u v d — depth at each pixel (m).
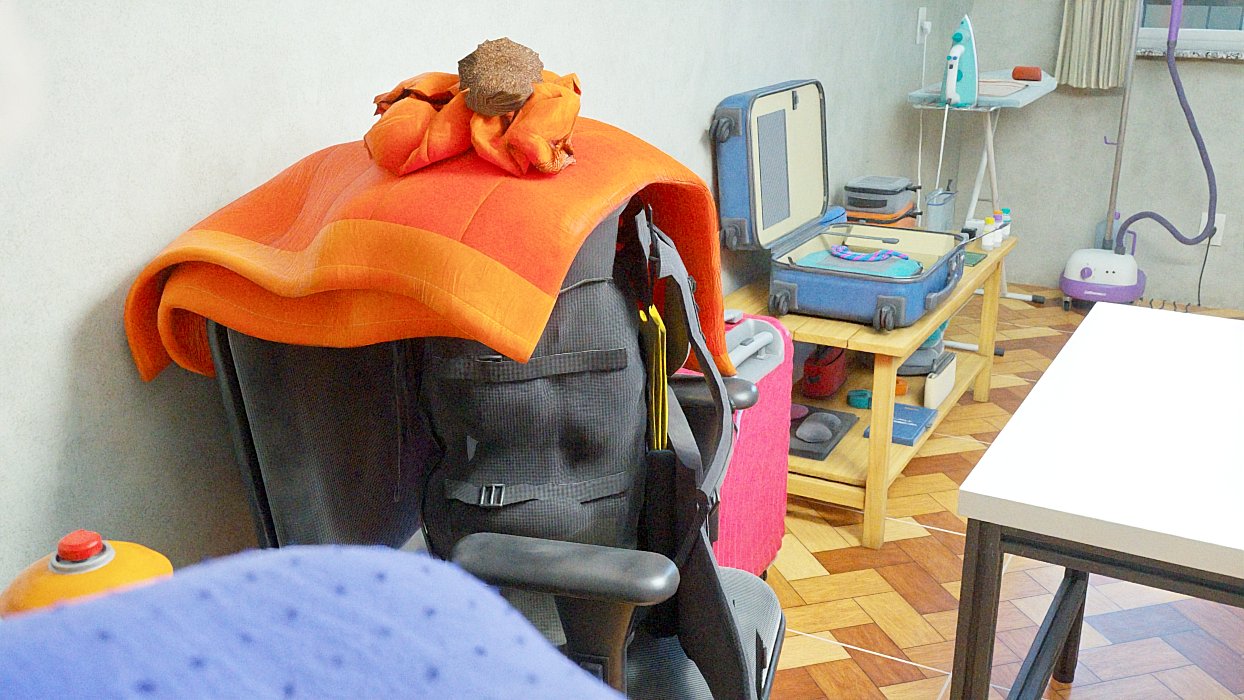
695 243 1.540
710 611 1.338
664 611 1.485
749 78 2.902
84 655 0.195
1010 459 1.442
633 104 2.410
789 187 2.935
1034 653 1.959
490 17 1.943
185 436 1.511
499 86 1.211
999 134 4.817
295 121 1.596
